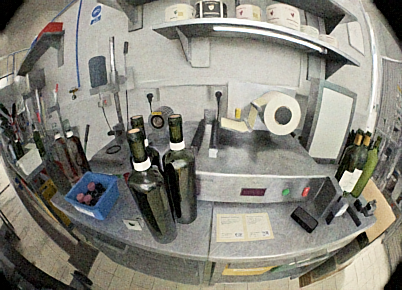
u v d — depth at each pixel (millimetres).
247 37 552
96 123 1002
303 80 646
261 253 287
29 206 1042
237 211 419
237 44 627
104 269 773
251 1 461
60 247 784
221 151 486
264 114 498
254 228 356
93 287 580
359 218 261
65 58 709
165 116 639
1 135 683
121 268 826
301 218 338
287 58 606
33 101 920
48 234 846
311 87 471
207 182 404
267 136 593
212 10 394
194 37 613
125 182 540
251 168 399
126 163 661
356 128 672
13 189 1142
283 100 457
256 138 574
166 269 485
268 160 431
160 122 708
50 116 743
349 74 505
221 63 697
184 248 318
